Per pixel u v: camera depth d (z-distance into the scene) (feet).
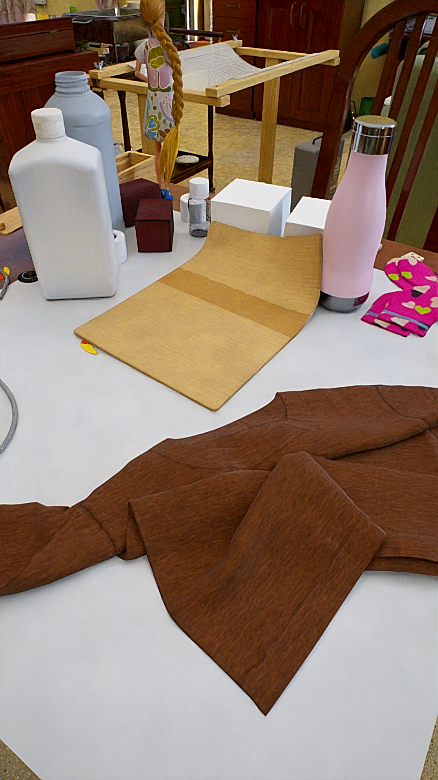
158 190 2.509
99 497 1.234
